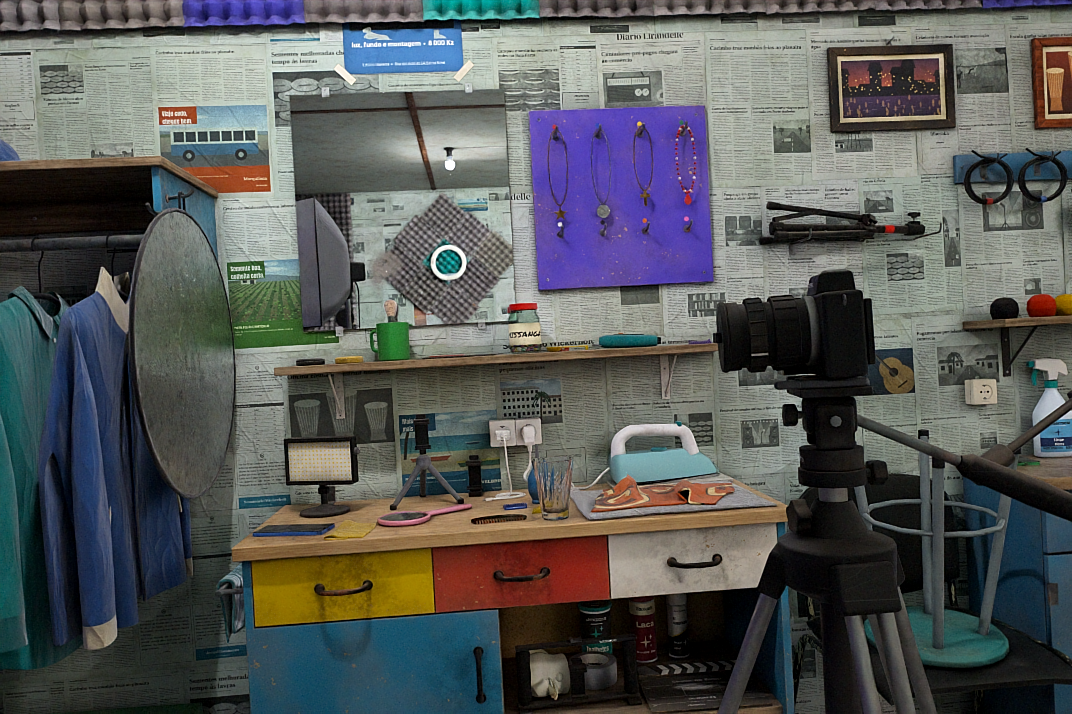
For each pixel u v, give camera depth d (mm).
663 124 2133
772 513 1709
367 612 1667
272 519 1900
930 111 2198
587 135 2119
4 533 1494
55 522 1529
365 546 1646
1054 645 1906
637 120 2128
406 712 1675
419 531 1685
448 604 1679
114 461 1622
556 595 1696
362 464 2097
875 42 2190
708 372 2164
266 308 2074
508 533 1667
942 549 1718
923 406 2209
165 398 1579
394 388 2101
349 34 2083
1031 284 2229
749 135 2166
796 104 2175
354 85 2087
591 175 2120
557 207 2114
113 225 2027
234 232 2067
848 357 689
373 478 2099
